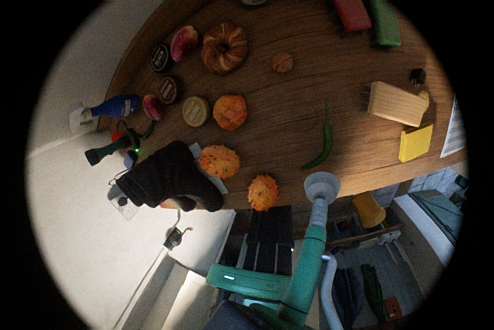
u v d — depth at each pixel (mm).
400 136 157
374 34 70
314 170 279
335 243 1182
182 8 98
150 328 213
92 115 149
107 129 373
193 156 336
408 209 788
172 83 207
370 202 996
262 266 445
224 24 122
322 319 639
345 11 61
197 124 256
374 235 967
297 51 150
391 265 675
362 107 167
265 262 458
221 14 125
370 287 612
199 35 156
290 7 98
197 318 424
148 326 220
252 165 316
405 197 928
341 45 117
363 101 155
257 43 156
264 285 249
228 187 380
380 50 88
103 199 334
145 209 545
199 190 327
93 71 106
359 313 457
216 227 1160
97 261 219
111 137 310
